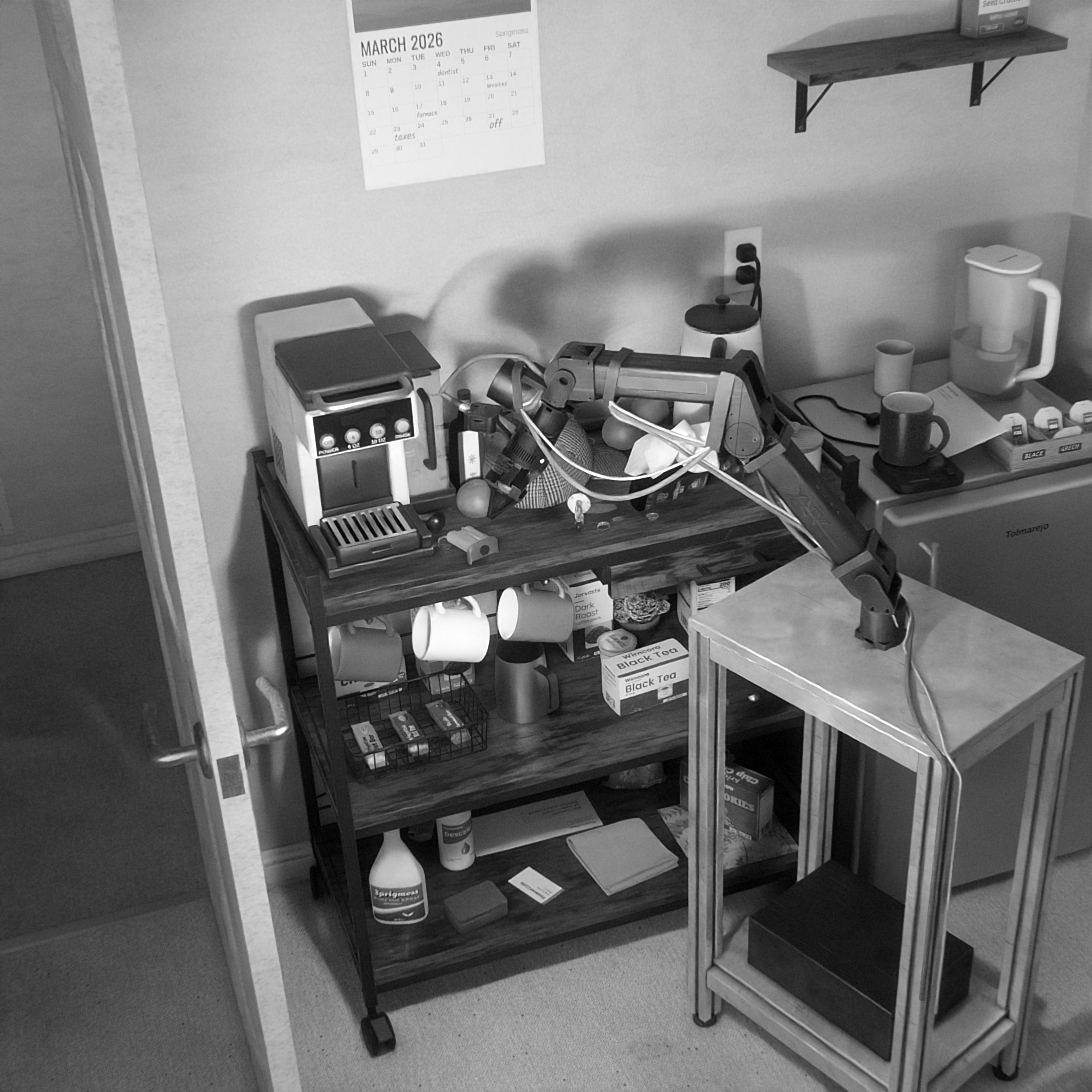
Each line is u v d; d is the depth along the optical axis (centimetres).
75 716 356.0
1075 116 283.8
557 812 297.9
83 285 382.0
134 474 240.0
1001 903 292.2
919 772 206.3
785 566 242.0
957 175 281.6
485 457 251.0
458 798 252.2
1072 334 300.5
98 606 395.4
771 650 223.1
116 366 213.5
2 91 355.9
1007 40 259.3
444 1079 263.4
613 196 262.1
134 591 400.7
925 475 252.6
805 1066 262.2
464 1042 270.0
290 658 277.0
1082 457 258.6
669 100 257.4
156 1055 270.8
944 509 248.1
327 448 224.3
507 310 265.5
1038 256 295.5
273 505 254.2
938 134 276.5
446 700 273.8
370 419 224.7
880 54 255.4
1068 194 291.2
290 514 251.4
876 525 252.7
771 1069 262.0
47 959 291.5
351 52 237.0
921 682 214.3
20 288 377.5
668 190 264.8
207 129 235.9
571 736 263.5
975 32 260.2
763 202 271.6
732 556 246.9
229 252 245.7
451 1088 261.8
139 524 248.2
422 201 251.9
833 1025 249.9
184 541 163.5
